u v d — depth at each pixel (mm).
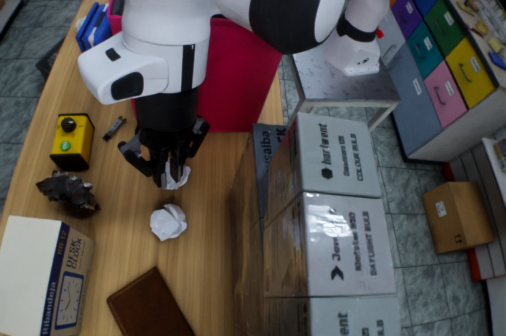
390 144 1932
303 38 226
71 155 464
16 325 275
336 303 150
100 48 238
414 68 1725
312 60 845
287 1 200
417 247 1628
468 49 1293
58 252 332
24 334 274
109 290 439
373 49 810
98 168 521
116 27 337
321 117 204
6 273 296
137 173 533
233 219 487
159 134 322
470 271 1633
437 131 1532
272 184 258
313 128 198
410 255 1595
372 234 173
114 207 498
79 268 400
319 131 198
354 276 159
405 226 1673
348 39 775
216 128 600
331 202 176
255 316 294
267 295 238
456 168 1817
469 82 1301
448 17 1411
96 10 534
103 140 547
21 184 476
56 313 325
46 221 333
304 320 153
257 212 295
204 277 479
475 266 1601
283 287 196
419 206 1759
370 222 176
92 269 447
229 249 508
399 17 1859
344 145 198
